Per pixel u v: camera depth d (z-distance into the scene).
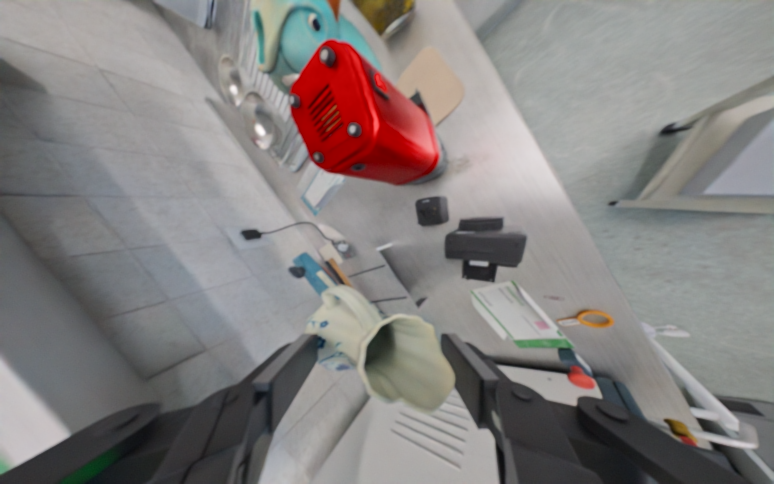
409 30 0.277
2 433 0.118
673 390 0.294
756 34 0.519
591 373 0.322
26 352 0.145
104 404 0.179
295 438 0.386
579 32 0.667
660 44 0.598
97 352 0.231
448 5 0.245
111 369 0.231
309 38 0.196
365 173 0.209
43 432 0.126
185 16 0.452
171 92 0.509
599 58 0.668
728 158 0.478
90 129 0.368
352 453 0.366
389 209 0.436
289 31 0.192
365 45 0.234
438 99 0.292
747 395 0.835
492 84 0.255
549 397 0.331
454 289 0.436
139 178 0.388
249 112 0.451
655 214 0.753
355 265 0.487
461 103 0.281
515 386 0.051
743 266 0.694
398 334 0.101
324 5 0.183
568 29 0.676
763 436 0.724
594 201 0.829
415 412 0.401
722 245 0.699
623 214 0.799
